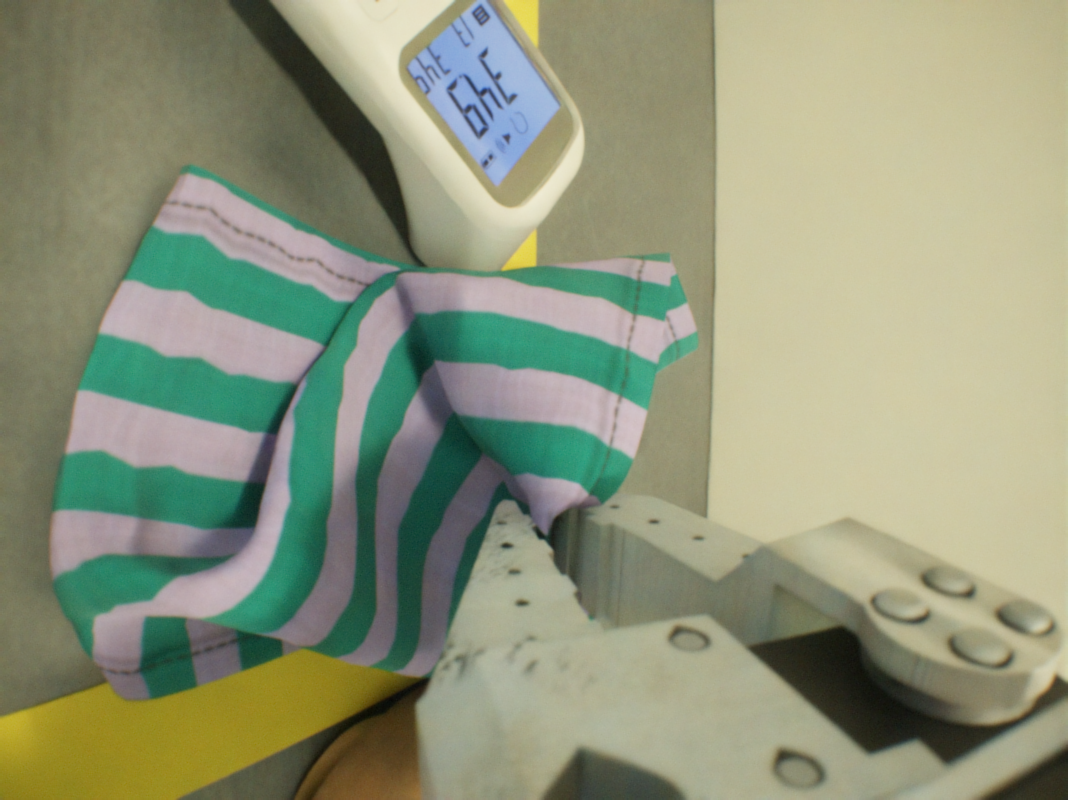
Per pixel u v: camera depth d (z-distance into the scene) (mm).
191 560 112
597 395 133
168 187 120
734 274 281
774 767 57
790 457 274
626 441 133
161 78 116
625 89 228
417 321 150
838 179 251
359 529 133
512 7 183
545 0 194
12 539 103
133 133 113
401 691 173
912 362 242
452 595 163
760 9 261
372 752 154
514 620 89
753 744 58
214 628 132
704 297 282
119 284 115
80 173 107
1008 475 224
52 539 100
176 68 118
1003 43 208
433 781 61
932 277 234
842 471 261
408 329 160
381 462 151
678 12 252
